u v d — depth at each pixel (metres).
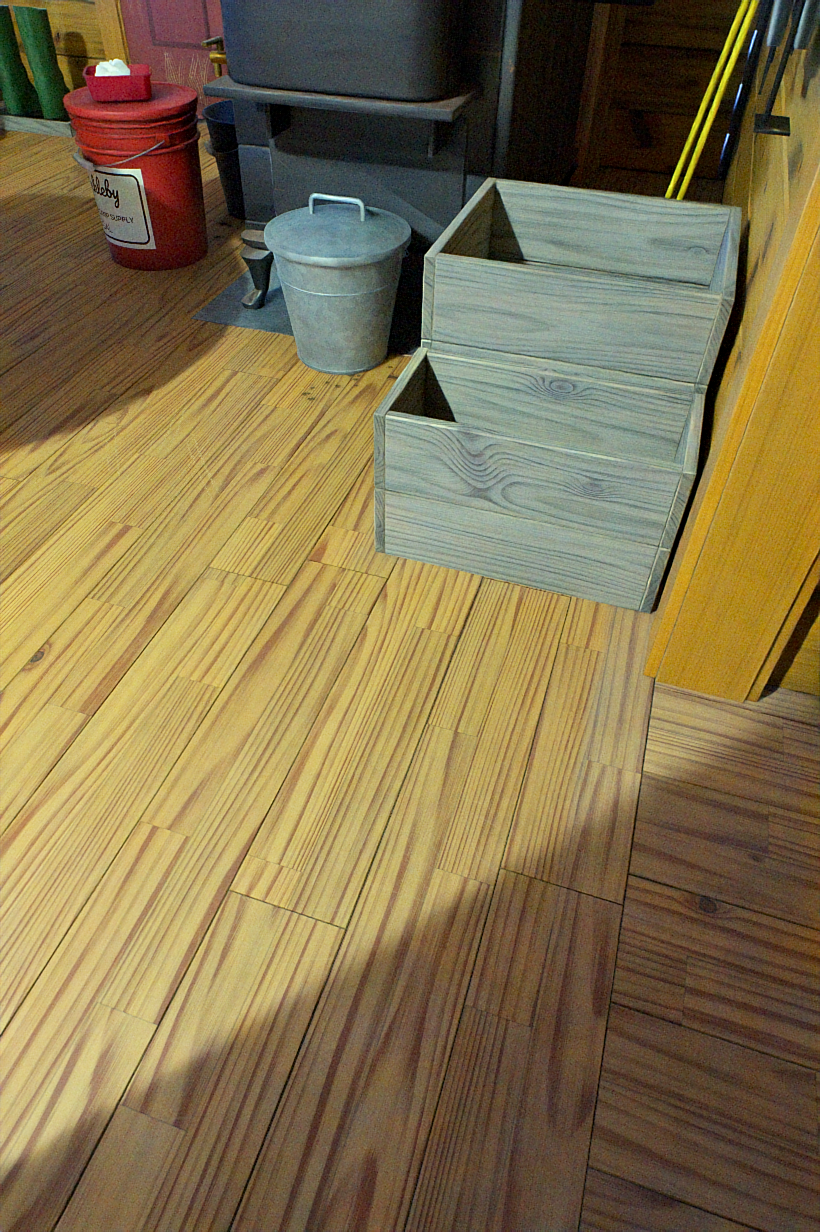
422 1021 0.812
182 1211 0.699
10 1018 0.808
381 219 1.622
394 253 1.573
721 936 0.879
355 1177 0.718
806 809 0.995
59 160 2.810
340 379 1.741
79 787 1.001
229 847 0.946
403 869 0.930
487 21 1.458
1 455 1.515
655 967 0.854
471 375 1.284
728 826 0.976
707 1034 0.809
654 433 1.252
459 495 1.199
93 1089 0.764
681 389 1.220
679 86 2.623
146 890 0.907
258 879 0.918
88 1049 0.789
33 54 2.872
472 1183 0.716
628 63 2.625
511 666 1.156
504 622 1.220
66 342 1.844
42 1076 0.772
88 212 2.448
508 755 1.046
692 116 2.674
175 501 1.422
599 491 1.118
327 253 1.536
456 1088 0.769
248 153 1.752
